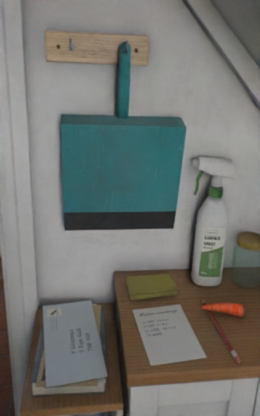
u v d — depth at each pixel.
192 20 0.772
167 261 0.948
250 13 0.613
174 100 0.820
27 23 0.734
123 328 0.754
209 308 0.801
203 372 0.670
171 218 0.853
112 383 0.741
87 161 0.762
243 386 0.709
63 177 0.772
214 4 0.726
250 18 0.629
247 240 0.877
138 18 0.757
